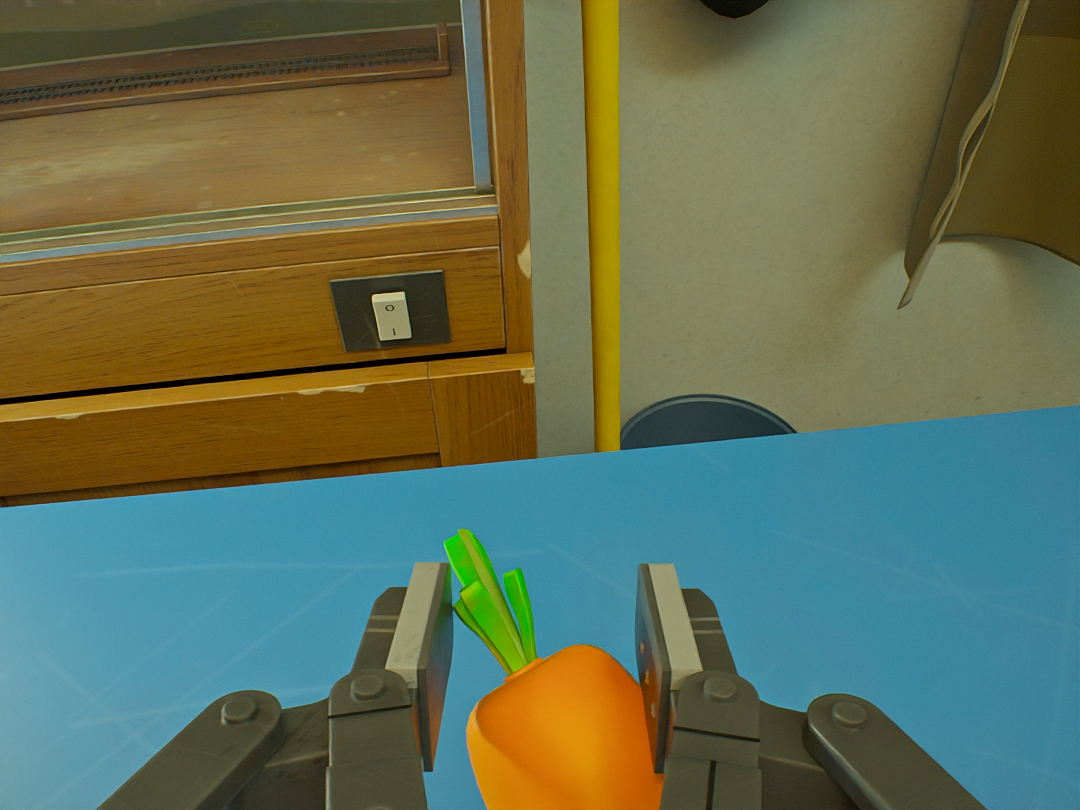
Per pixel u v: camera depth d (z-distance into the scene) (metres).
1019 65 0.848
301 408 0.545
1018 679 0.346
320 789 0.121
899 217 0.970
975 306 1.083
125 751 0.330
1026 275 1.057
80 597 0.386
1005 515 0.413
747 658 0.358
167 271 0.484
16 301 0.482
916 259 0.898
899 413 1.208
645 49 0.798
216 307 0.506
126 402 0.530
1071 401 1.242
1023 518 0.411
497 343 0.554
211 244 0.476
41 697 0.348
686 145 0.874
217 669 0.358
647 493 0.429
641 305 1.013
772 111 0.859
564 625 0.373
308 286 0.504
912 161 0.920
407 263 0.503
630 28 0.782
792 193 0.931
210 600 0.385
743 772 0.103
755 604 0.379
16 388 0.526
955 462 0.440
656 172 0.892
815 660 0.357
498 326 0.544
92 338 0.508
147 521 0.421
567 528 0.414
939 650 0.358
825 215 0.956
